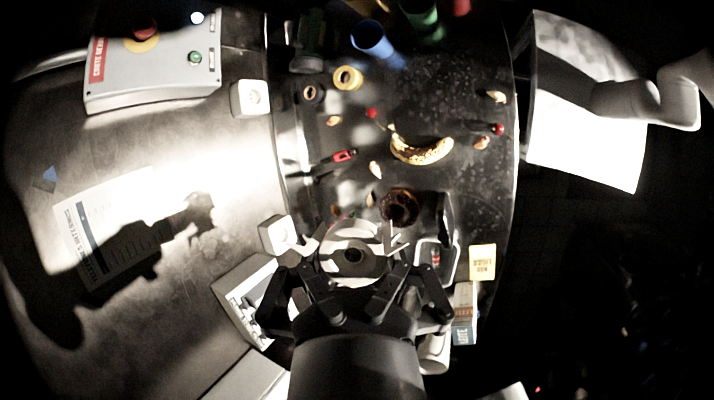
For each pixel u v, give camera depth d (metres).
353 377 0.067
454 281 0.550
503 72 0.334
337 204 0.619
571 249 0.922
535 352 0.970
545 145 0.399
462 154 0.436
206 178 0.353
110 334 0.117
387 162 0.514
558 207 1.046
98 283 0.125
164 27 0.155
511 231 1.247
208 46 0.247
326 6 0.415
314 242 0.187
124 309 0.162
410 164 0.493
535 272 1.242
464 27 0.327
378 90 0.459
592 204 0.911
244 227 0.446
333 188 0.605
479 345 1.687
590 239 0.732
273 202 0.533
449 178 0.466
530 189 1.109
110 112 0.148
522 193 1.141
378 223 0.585
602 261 0.577
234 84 0.363
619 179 0.305
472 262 0.506
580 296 0.706
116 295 0.154
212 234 0.366
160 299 0.237
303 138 0.586
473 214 0.469
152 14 0.123
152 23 0.120
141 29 0.109
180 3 0.158
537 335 1.044
